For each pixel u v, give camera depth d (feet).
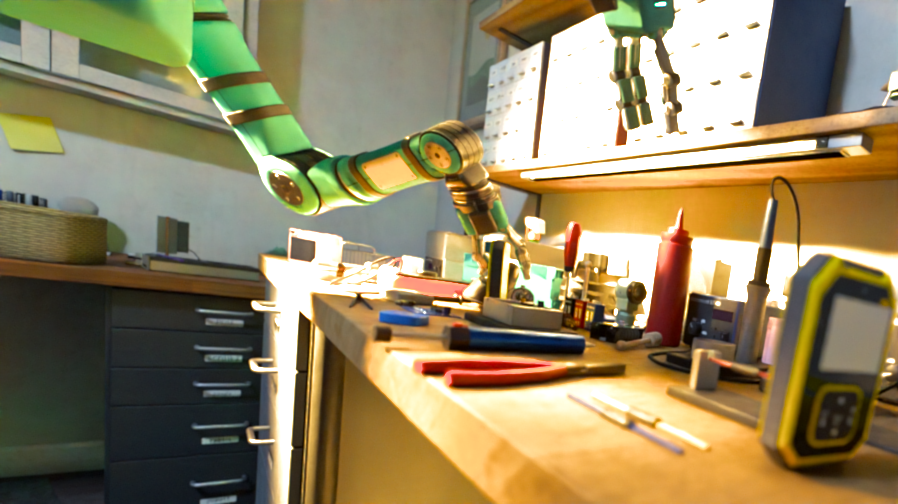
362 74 6.234
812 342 0.745
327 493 2.657
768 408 0.783
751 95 2.290
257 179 5.730
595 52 3.208
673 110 1.842
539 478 0.661
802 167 2.508
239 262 5.758
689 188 3.469
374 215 6.617
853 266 0.787
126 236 5.106
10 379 4.759
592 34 3.237
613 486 0.621
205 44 2.219
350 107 6.212
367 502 2.953
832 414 0.814
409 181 2.502
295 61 5.766
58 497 4.665
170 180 5.249
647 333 2.170
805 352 0.739
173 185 5.271
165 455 4.331
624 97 1.881
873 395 0.895
